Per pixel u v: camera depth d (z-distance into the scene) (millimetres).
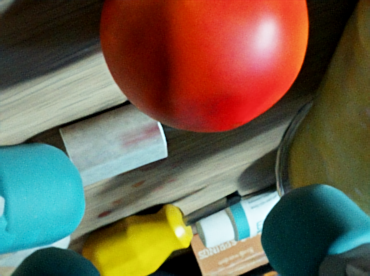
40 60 310
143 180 475
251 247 618
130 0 256
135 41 256
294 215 191
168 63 253
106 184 459
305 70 414
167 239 515
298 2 263
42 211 186
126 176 459
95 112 369
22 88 325
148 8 252
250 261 628
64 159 193
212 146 465
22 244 187
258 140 485
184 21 248
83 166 362
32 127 359
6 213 181
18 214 182
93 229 525
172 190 511
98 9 293
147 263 516
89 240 527
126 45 259
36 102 340
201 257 623
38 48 302
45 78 324
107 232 522
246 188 567
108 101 364
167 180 491
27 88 326
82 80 337
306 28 269
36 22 286
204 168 495
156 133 363
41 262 206
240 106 260
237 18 249
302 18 265
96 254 517
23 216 183
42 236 189
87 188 453
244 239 619
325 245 183
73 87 340
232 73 252
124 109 366
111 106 369
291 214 191
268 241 195
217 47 249
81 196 194
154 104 263
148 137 363
